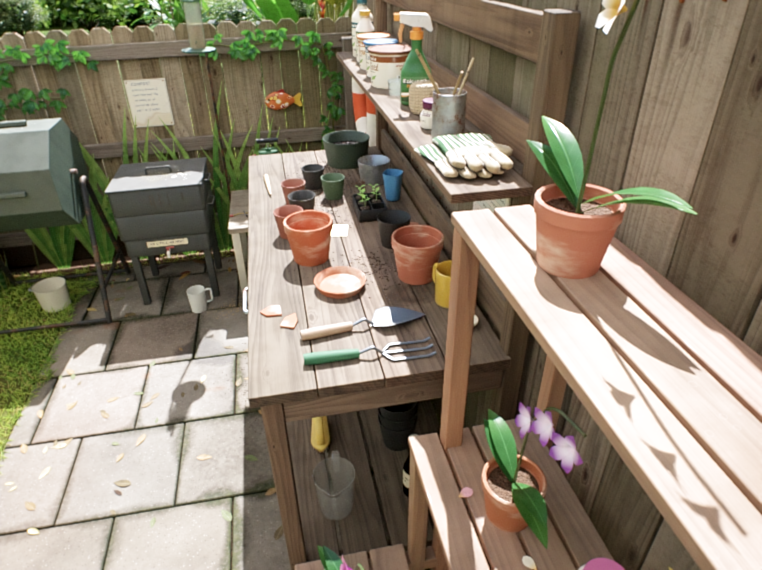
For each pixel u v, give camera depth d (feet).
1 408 7.431
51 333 8.879
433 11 4.692
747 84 1.884
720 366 1.692
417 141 3.851
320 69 9.633
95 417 7.272
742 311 2.028
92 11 55.107
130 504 6.126
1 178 7.572
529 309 1.971
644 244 2.559
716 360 1.717
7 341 8.624
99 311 9.403
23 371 8.086
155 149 9.911
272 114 10.142
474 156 3.265
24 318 9.256
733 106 1.955
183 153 9.904
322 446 5.677
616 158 2.682
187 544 5.704
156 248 9.003
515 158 3.528
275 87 9.901
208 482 6.372
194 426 7.123
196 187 8.572
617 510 3.043
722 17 1.957
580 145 2.987
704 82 2.080
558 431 3.660
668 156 2.328
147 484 6.356
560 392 3.348
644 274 2.166
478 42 4.228
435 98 3.709
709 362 1.709
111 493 6.252
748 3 1.845
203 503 6.130
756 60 1.835
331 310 4.360
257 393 3.564
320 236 4.769
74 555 5.601
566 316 1.931
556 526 2.958
